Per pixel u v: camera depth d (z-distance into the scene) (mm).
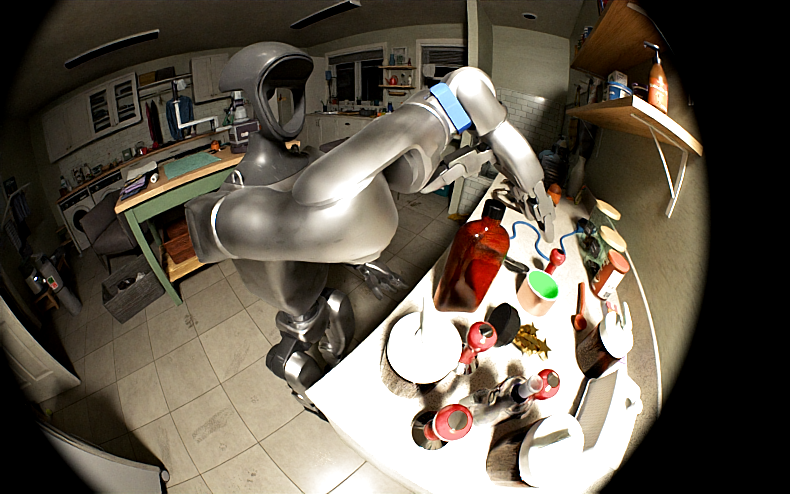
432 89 176
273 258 165
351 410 226
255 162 300
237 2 1336
